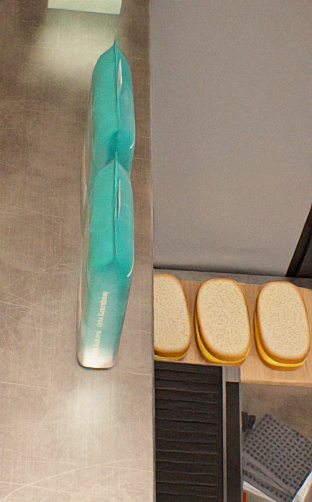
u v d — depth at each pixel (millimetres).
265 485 1798
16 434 861
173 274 2012
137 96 1062
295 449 1833
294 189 1859
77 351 891
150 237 976
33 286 935
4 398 876
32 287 934
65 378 892
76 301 932
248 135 1757
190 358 1904
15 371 890
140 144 1031
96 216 815
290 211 1903
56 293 934
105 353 878
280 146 1777
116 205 800
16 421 867
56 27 1099
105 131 856
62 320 920
